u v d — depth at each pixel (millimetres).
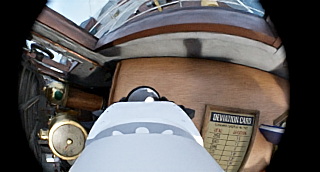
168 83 315
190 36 189
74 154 361
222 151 169
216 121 207
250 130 139
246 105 169
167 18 186
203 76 260
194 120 243
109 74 772
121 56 455
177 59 320
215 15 123
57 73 1227
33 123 1159
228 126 184
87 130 535
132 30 246
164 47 289
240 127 162
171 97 297
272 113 100
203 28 150
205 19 134
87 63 658
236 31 108
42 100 2305
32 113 1205
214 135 198
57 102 991
